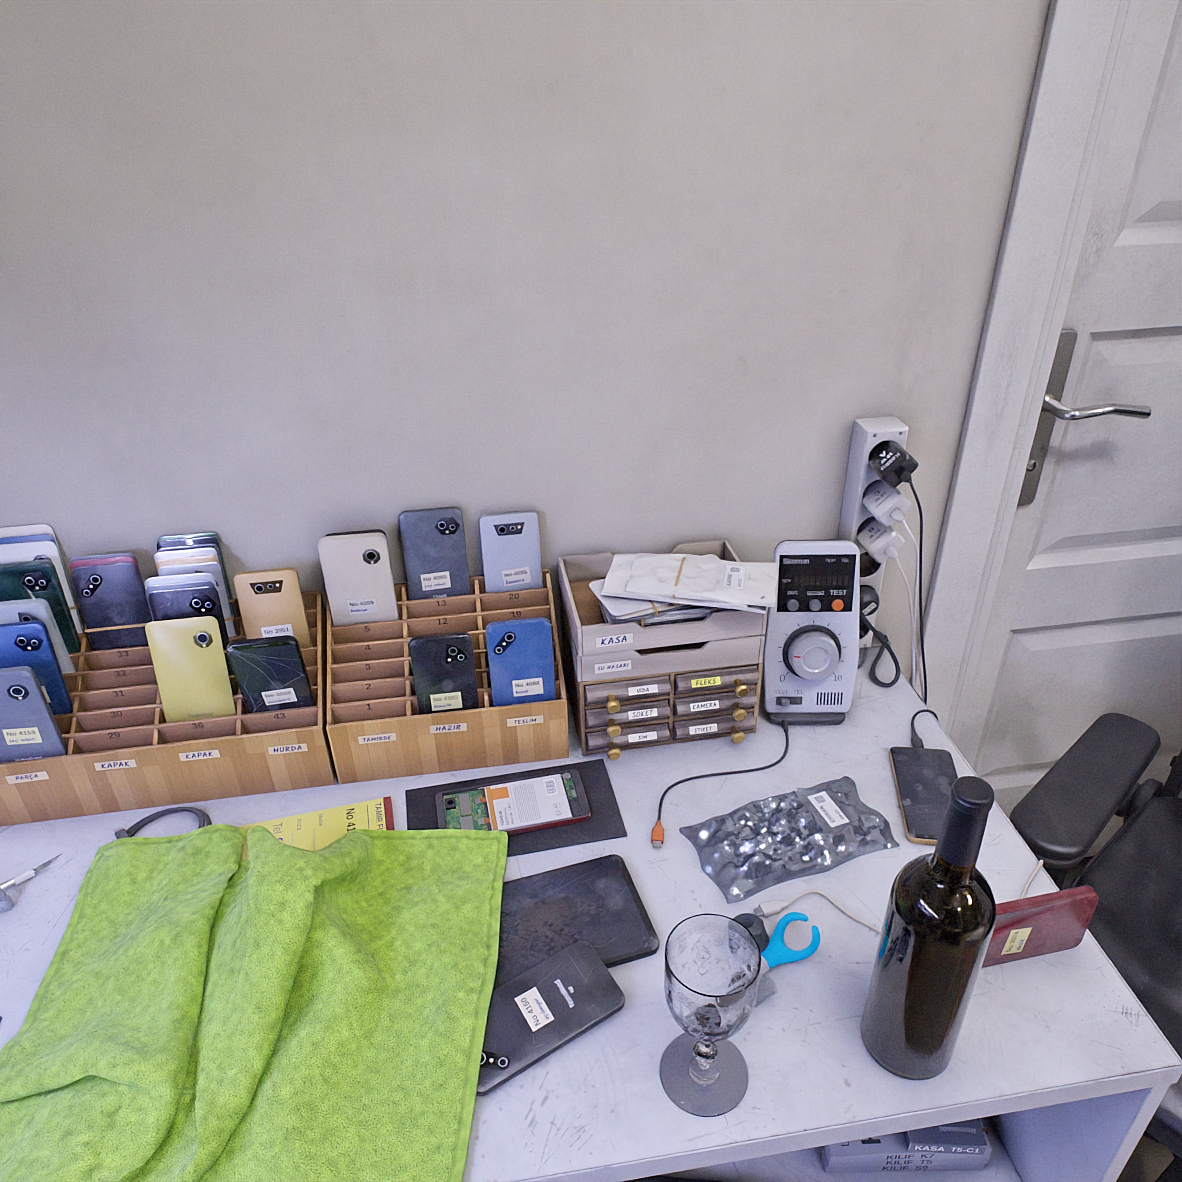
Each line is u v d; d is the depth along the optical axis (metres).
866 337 1.066
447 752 1.078
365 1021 0.815
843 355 1.073
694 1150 0.729
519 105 0.886
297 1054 0.778
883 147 0.958
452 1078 0.768
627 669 1.055
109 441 0.996
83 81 0.823
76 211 0.876
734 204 0.965
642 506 1.138
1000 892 0.931
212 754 1.029
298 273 0.935
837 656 1.101
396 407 1.025
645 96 0.899
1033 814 1.113
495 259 0.957
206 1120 0.723
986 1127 1.076
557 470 1.095
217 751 1.028
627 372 1.044
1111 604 1.419
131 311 0.930
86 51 0.812
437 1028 0.799
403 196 0.913
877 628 1.299
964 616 1.292
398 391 1.015
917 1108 0.752
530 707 1.061
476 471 1.080
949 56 0.921
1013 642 1.444
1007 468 1.173
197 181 0.878
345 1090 0.767
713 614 1.033
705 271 0.997
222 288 0.932
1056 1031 0.805
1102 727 1.242
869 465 1.099
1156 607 1.436
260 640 0.978
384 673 1.087
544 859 0.980
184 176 0.874
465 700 1.058
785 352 1.060
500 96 0.880
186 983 0.818
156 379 0.969
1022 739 1.553
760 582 1.027
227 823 1.033
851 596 1.100
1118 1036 0.800
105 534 1.051
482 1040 0.789
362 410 1.020
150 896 0.936
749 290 1.016
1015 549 1.334
